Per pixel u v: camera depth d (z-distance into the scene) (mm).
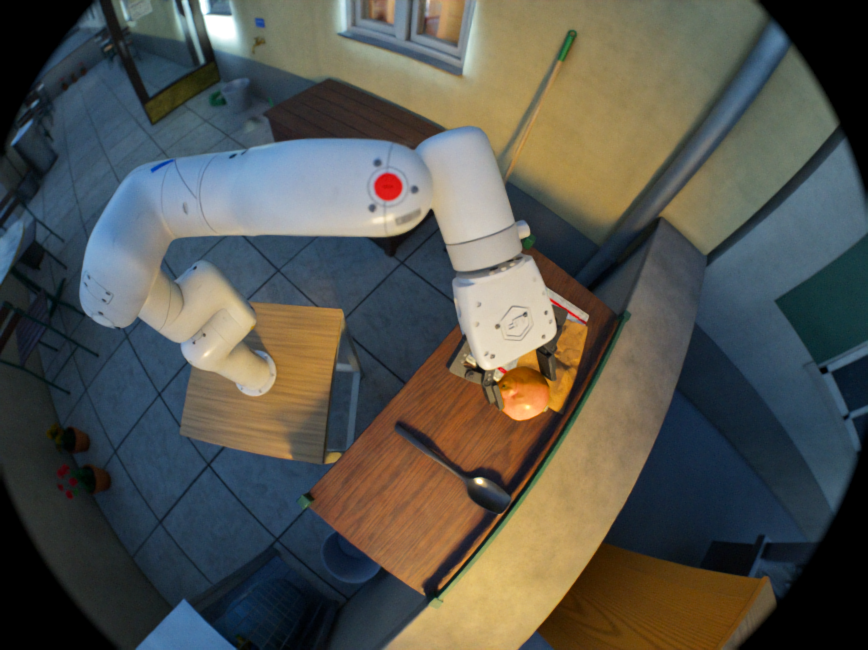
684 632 362
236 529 1214
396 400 727
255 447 740
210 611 958
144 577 955
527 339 347
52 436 935
